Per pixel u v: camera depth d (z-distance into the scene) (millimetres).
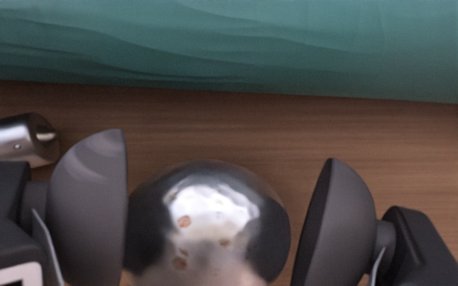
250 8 72
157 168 114
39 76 87
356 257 73
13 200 62
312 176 118
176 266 77
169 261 78
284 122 113
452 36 76
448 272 62
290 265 127
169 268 78
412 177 120
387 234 82
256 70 81
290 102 111
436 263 64
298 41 75
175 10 71
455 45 77
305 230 108
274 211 87
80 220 66
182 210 80
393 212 88
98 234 65
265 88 90
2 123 94
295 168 117
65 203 68
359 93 92
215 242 77
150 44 75
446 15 75
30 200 73
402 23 75
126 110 109
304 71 82
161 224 79
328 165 97
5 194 62
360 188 78
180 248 77
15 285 50
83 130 110
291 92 93
